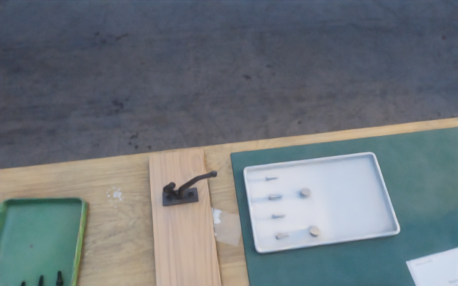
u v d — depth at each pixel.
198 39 1.829
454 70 1.777
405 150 0.619
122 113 1.634
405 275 0.531
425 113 1.666
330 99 1.689
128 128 1.602
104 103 1.655
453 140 0.629
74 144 1.563
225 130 1.607
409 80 1.745
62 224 0.554
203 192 0.565
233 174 0.595
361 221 0.561
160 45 1.808
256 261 0.535
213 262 0.520
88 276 0.525
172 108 1.651
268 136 1.598
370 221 0.561
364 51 1.817
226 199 0.579
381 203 0.574
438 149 0.621
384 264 0.537
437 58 1.807
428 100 1.698
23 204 0.564
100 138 1.578
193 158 0.589
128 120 1.619
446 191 0.588
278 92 1.700
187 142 1.578
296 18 1.904
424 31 1.883
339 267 0.534
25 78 1.706
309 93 1.701
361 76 1.750
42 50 1.779
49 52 1.775
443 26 1.900
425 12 1.941
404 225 0.563
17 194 0.576
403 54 1.814
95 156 1.540
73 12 1.891
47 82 1.698
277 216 0.556
